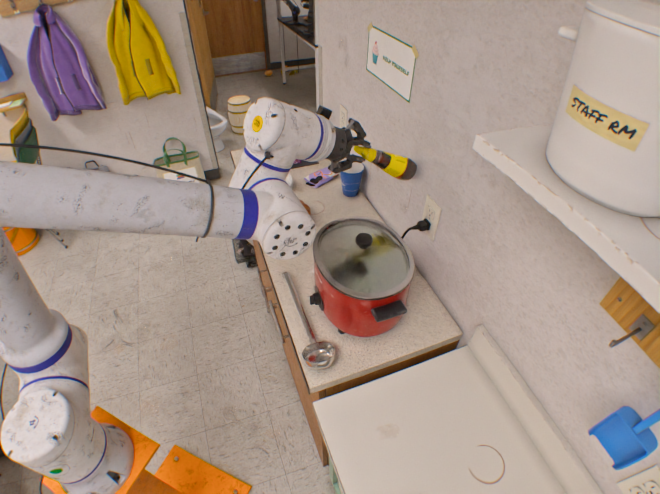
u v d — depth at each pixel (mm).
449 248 937
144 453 859
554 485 682
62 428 630
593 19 273
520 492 678
